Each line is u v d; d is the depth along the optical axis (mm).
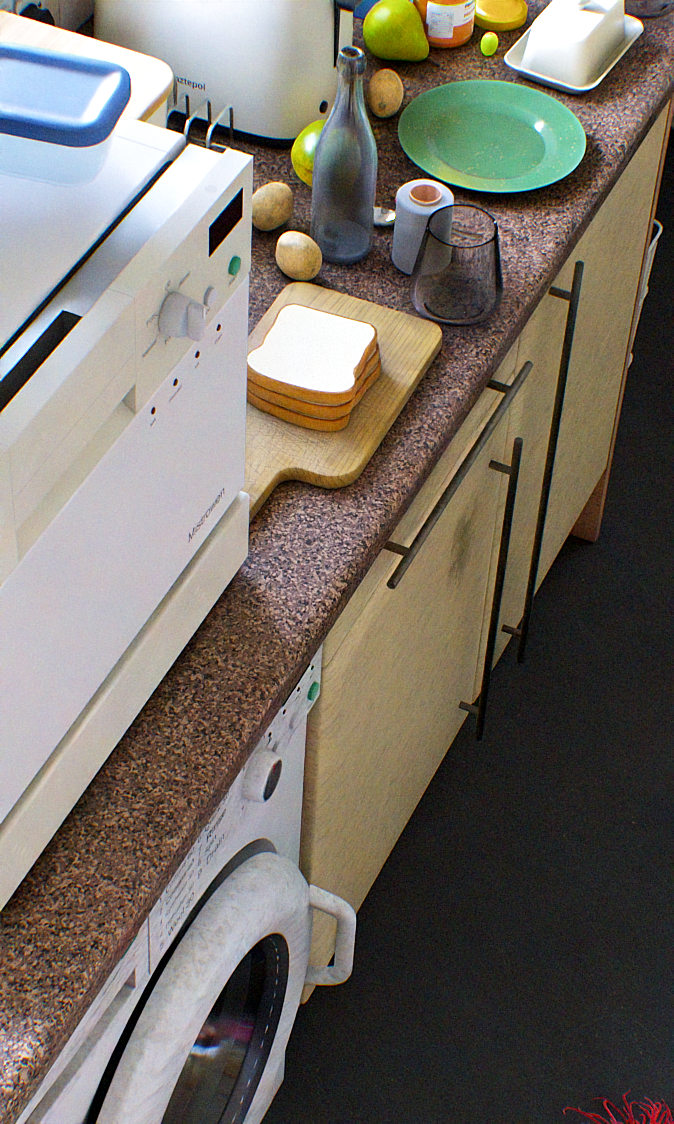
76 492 1654
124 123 1775
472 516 2577
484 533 2664
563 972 2874
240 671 1979
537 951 2894
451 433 2236
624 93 2610
